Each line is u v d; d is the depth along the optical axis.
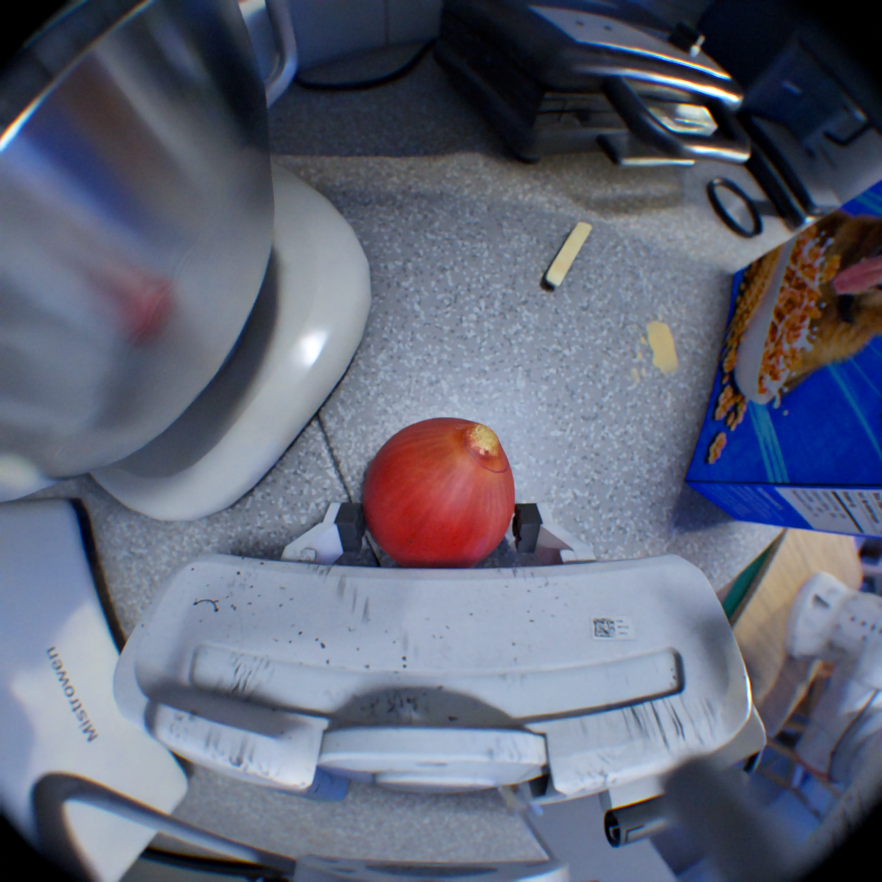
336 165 0.214
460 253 0.213
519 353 0.210
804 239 0.143
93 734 0.103
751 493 0.158
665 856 0.998
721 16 0.121
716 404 0.207
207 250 0.066
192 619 0.087
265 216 0.096
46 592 0.119
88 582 0.157
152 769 0.128
